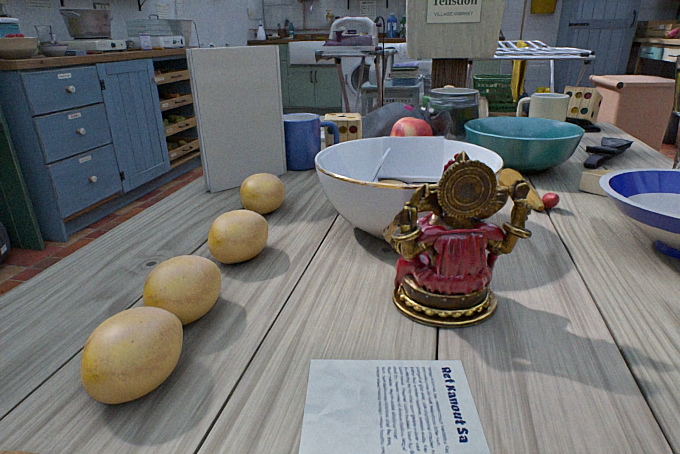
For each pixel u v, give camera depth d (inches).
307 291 17.59
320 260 19.96
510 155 29.08
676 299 16.68
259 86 28.83
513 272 18.71
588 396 12.37
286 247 21.22
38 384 13.16
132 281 18.52
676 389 12.56
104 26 104.65
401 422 11.62
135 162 111.76
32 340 15.03
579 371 13.27
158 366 12.10
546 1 202.66
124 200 112.20
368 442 11.07
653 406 12.05
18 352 14.47
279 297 17.23
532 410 11.95
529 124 34.57
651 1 197.64
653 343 14.39
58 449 11.05
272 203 24.26
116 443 11.19
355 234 22.45
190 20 139.16
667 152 151.56
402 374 13.24
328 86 218.98
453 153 25.06
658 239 19.35
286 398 12.47
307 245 21.38
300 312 16.28
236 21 205.53
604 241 21.28
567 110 44.26
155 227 23.66
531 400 12.27
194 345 14.66
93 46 102.08
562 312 16.03
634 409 11.93
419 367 13.50
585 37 191.37
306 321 15.77
